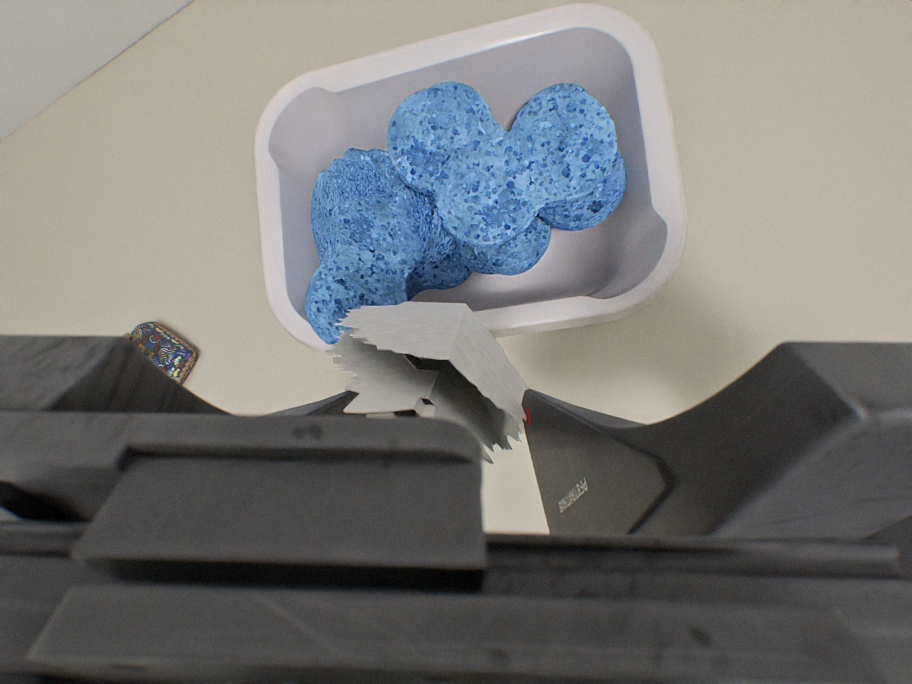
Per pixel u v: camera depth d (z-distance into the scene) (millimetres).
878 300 388
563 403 115
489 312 327
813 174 403
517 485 438
